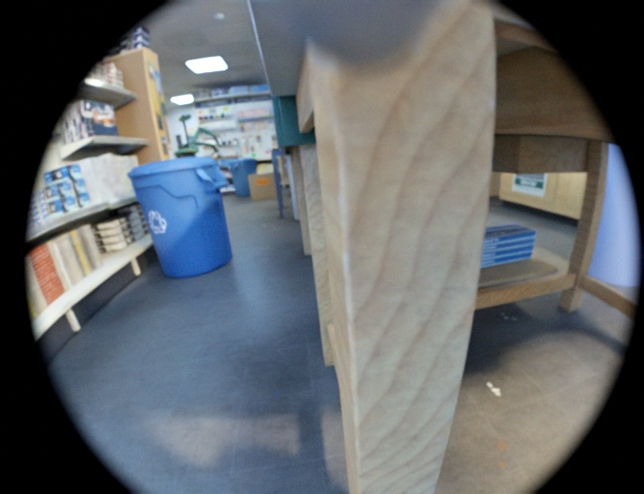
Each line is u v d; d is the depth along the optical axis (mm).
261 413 753
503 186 2826
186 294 1507
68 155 1530
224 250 1860
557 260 1522
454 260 107
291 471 591
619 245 1127
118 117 2090
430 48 77
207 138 5793
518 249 1090
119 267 1559
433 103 84
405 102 82
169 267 1698
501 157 919
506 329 1001
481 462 562
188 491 540
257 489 552
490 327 1024
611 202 1124
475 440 616
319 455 626
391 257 102
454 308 116
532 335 948
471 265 109
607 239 1181
